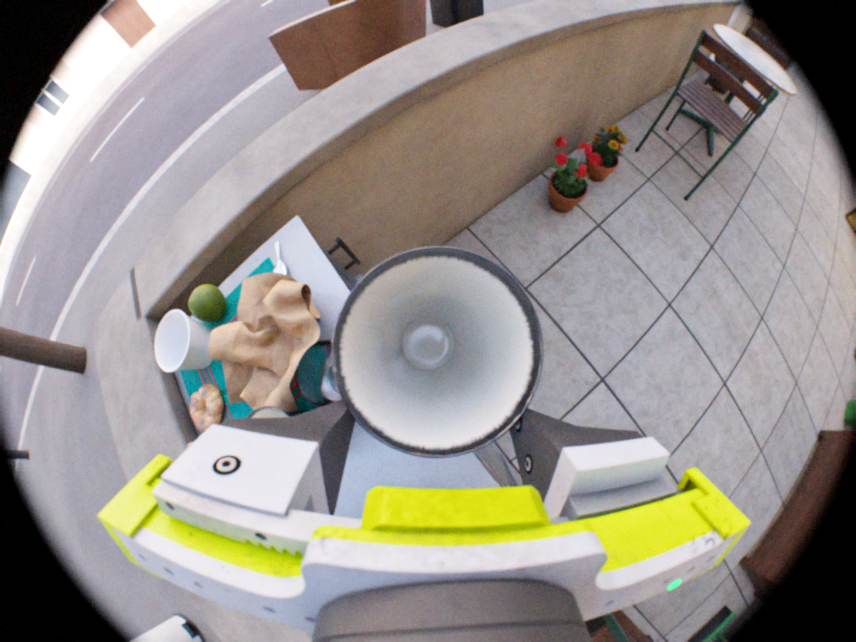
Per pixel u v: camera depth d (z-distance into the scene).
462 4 1.580
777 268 1.049
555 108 0.938
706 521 0.052
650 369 1.084
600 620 0.716
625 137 1.028
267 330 0.444
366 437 0.427
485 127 0.820
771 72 0.576
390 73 0.560
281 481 0.062
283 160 0.531
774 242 1.082
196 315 0.454
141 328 0.495
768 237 1.097
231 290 0.525
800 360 0.903
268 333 0.443
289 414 0.303
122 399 0.464
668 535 0.052
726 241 1.145
